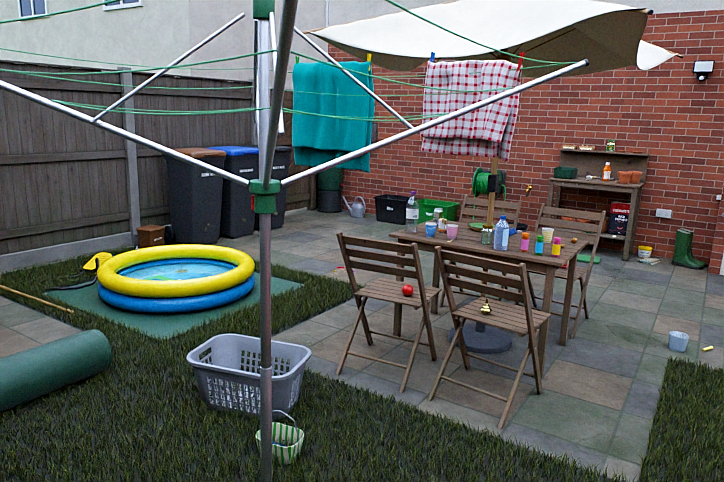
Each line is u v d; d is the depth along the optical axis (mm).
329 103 2497
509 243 3412
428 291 3325
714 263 5533
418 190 7709
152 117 5890
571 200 6595
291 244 6193
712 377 3287
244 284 4372
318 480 2197
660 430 2613
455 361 3397
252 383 2617
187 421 2623
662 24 5786
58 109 1616
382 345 3595
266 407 1955
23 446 2426
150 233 5634
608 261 5906
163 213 6195
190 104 6280
